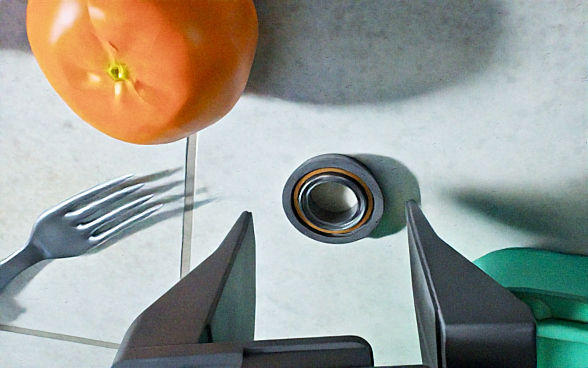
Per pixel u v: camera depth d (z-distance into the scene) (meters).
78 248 0.357
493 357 0.227
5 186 0.351
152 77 0.258
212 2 0.258
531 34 0.292
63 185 0.347
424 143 0.317
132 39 0.254
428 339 0.256
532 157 0.315
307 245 0.347
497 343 0.226
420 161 0.321
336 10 0.296
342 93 0.312
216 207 0.343
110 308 0.377
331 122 0.318
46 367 0.400
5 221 0.360
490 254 0.325
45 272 0.371
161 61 0.256
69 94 0.268
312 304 0.362
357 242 0.343
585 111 0.304
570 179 0.317
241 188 0.337
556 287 0.308
